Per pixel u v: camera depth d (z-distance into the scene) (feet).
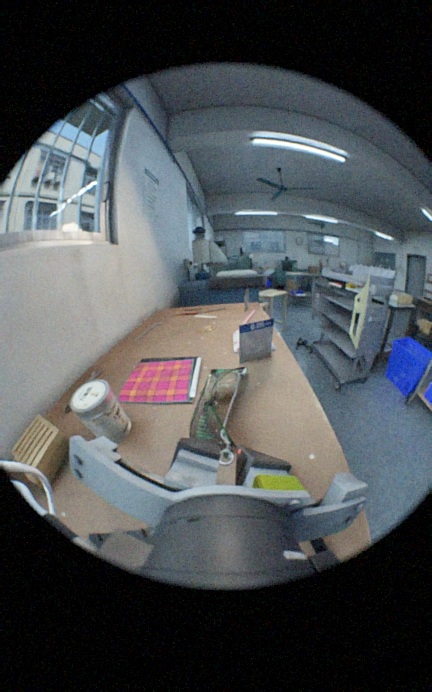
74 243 1.262
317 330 7.761
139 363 1.472
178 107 1.635
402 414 2.087
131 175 1.852
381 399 2.909
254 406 0.967
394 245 12.285
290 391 1.047
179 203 4.950
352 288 5.400
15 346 0.503
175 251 4.870
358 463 1.669
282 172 7.148
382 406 2.686
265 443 0.701
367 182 4.926
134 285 2.635
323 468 0.476
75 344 1.292
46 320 0.896
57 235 0.962
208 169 7.015
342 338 4.399
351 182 5.875
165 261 4.081
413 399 2.236
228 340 1.896
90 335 1.556
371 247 17.231
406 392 2.510
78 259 1.277
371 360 3.424
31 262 0.626
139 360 1.578
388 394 2.938
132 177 1.905
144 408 0.966
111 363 1.519
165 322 2.692
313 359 5.491
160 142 2.376
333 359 4.650
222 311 3.014
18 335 0.547
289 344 6.755
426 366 1.857
